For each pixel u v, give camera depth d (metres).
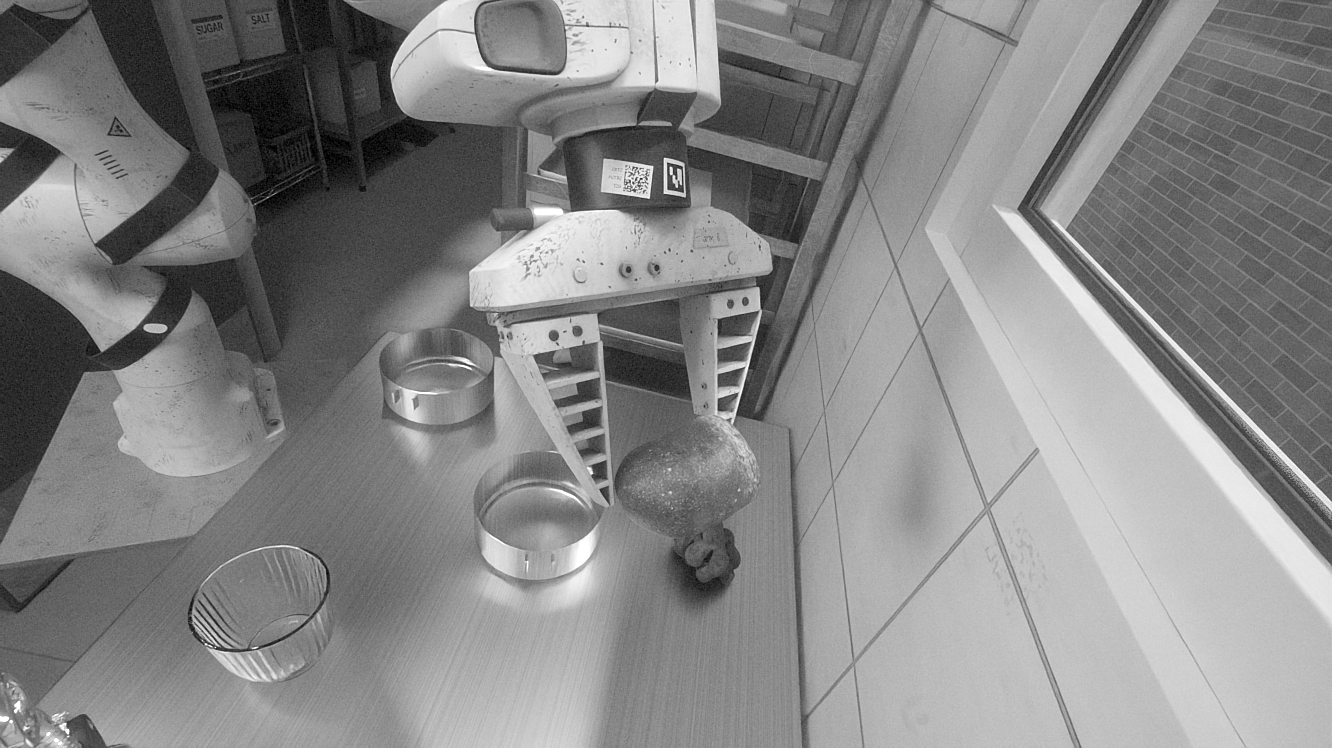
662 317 1.123
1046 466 0.303
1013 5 0.463
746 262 0.288
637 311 1.119
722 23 0.719
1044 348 0.362
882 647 0.432
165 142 0.575
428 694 0.480
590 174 0.238
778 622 0.601
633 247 0.245
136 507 0.721
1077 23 0.408
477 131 3.895
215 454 0.770
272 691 0.457
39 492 0.708
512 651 0.520
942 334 0.455
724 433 0.280
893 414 0.512
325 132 2.764
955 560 0.365
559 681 0.510
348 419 0.675
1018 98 0.467
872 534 0.496
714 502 0.267
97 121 0.517
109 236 0.572
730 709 0.524
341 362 0.985
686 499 0.260
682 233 0.260
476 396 0.697
